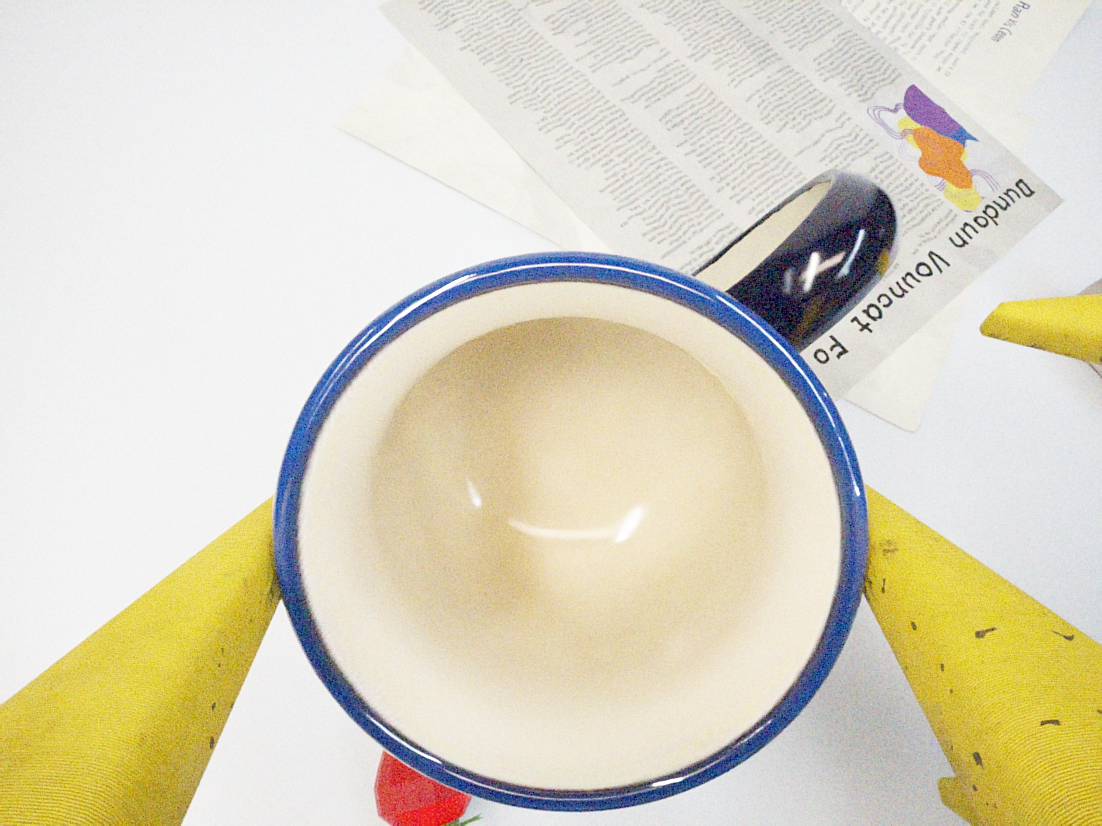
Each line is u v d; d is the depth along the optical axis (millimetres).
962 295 358
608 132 370
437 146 359
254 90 362
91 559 276
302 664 270
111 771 83
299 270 328
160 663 97
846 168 377
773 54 401
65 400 297
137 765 85
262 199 340
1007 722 87
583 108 375
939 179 381
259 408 304
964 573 110
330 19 383
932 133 393
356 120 359
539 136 366
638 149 369
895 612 112
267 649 271
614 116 374
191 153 345
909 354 343
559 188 356
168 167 341
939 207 374
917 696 106
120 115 349
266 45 373
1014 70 419
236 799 253
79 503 283
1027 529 318
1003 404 340
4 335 304
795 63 401
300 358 313
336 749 261
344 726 264
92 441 292
